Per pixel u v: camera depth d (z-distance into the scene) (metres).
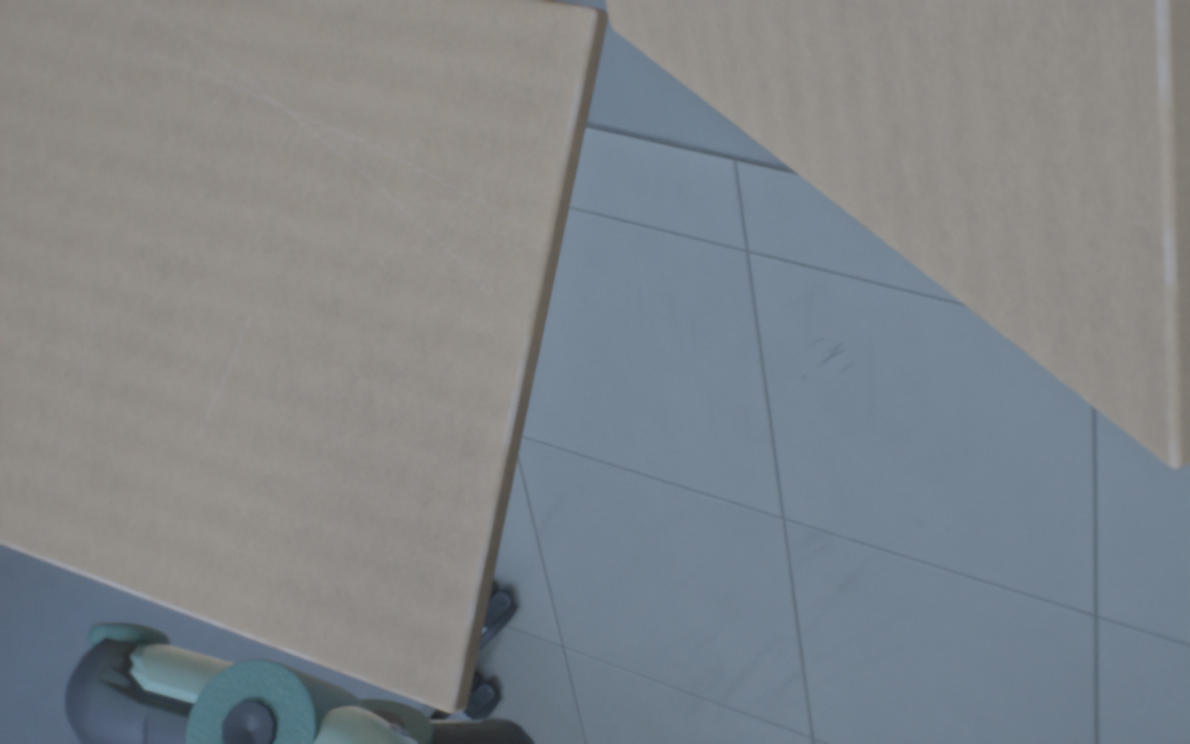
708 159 1.738
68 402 0.329
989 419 1.744
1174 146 0.173
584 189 1.842
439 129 0.294
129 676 0.216
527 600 2.286
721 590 2.086
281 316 0.307
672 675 2.223
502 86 0.289
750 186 1.731
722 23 0.242
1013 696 1.942
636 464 2.037
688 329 1.879
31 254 0.334
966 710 1.991
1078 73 0.180
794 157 0.240
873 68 0.213
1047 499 1.763
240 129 0.313
